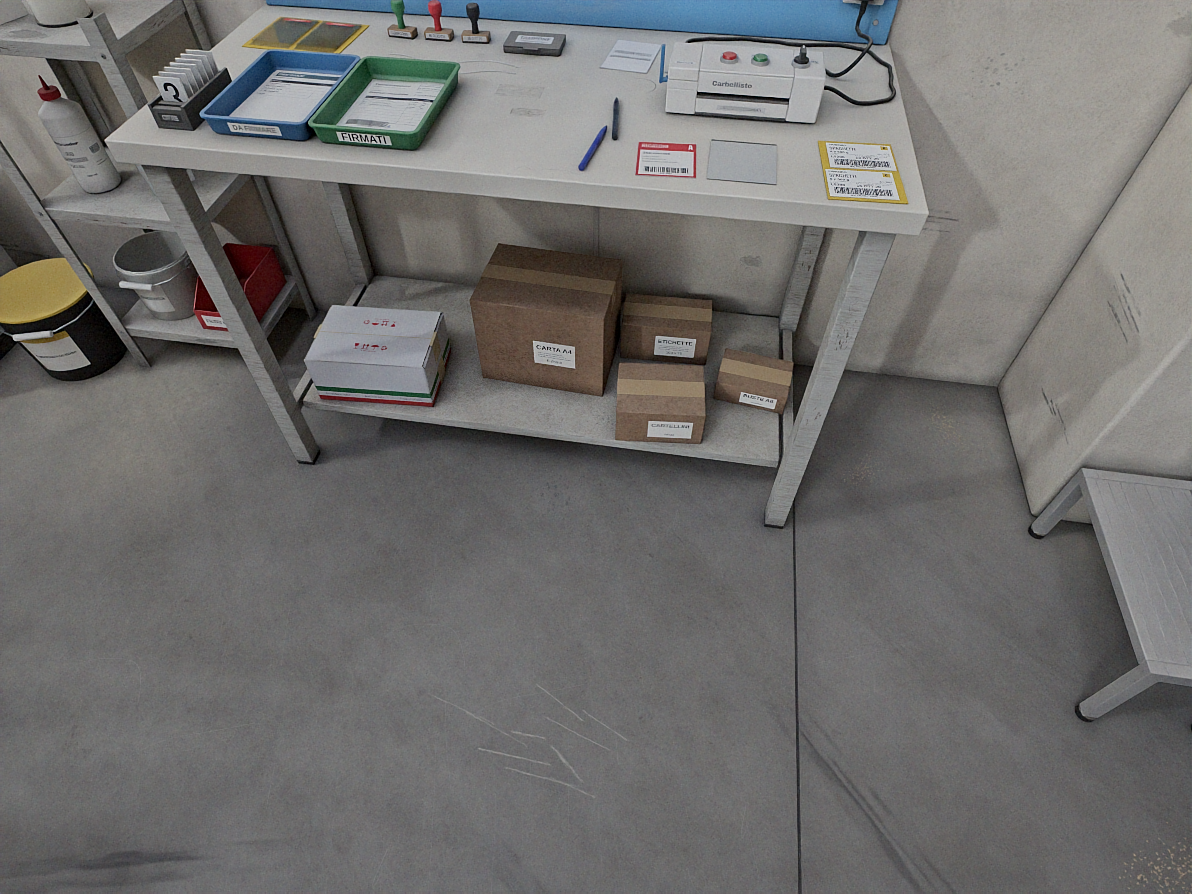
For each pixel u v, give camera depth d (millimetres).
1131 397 1413
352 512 1751
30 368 2070
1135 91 1389
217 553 1679
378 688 1475
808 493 1784
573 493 1786
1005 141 1501
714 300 1946
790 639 1541
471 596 1607
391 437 1903
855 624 1563
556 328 1605
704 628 1557
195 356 2100
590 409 1723
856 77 1293
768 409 1713
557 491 1790
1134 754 1390
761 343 1868
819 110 1214
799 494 1782
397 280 2037
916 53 1401
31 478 1819
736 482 1806
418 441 1894
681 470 1831
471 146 1141
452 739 1411
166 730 1423
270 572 1647
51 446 1885
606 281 1636
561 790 1351
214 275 1375
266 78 1283
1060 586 1620
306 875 1264
